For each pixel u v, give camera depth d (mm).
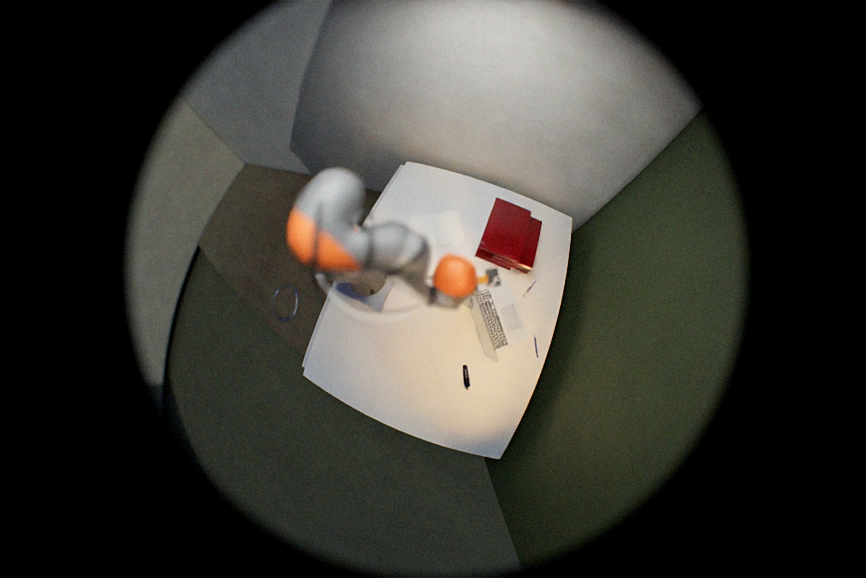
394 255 423
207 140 1617
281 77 806
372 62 706
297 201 2216
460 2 337
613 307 711
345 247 365
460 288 531
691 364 233
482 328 856
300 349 1683
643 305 522
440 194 1273
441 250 1160
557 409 766
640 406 344
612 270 801
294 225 313
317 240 328
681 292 349
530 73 554
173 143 1032
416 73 742
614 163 722
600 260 940
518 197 1259
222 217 2292
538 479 542
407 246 434
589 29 256
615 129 565
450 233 1179
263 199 2295
